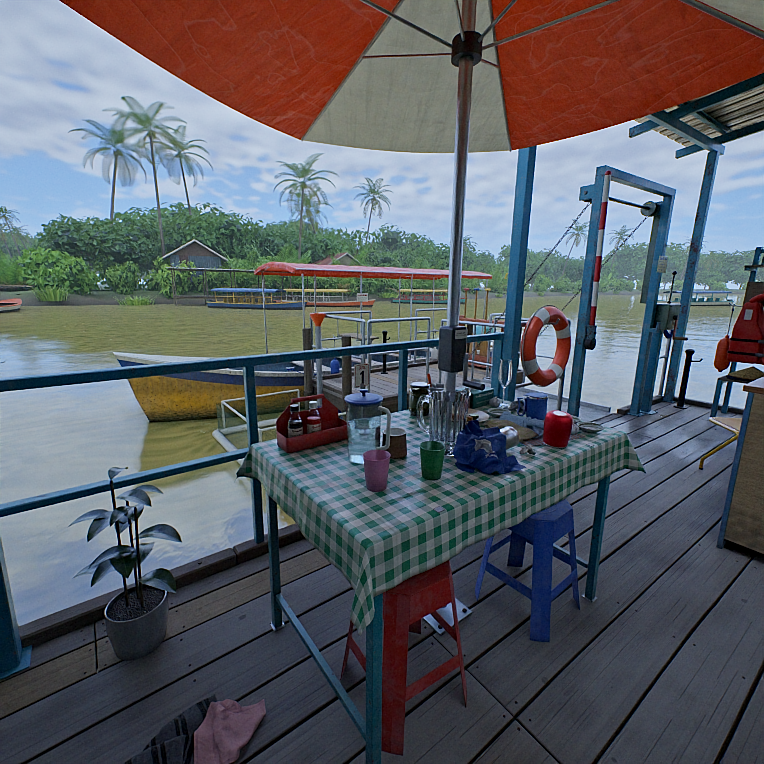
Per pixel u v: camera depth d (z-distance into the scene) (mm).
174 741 1152
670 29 1388
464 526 1065
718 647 1539
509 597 1748
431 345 2460
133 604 1487
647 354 4142
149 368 1583
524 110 1912
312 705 1301
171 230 48295
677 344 4654
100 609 1626
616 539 2164
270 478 1289
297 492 1141
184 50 1363
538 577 1520
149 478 1655
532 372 2961
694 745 1218
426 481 1166
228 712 1252
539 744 1205
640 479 2840
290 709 1289
